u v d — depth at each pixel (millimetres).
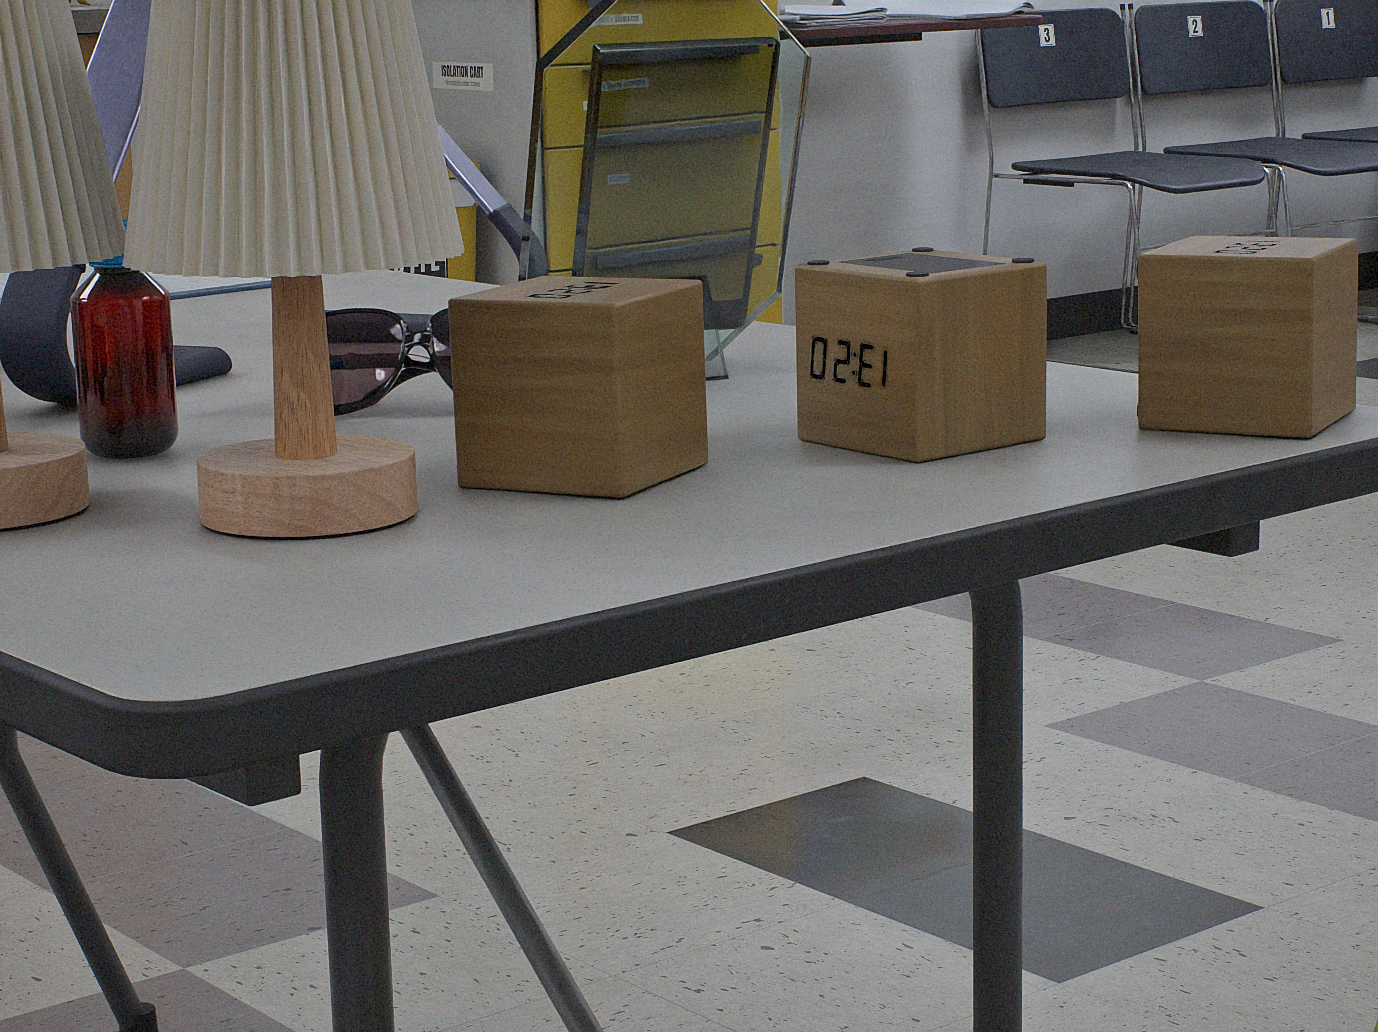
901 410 1305
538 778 3277
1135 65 6597
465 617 1030
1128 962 2653
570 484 1245
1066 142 6579
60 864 2426
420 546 1152
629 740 3423
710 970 2658
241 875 2962
